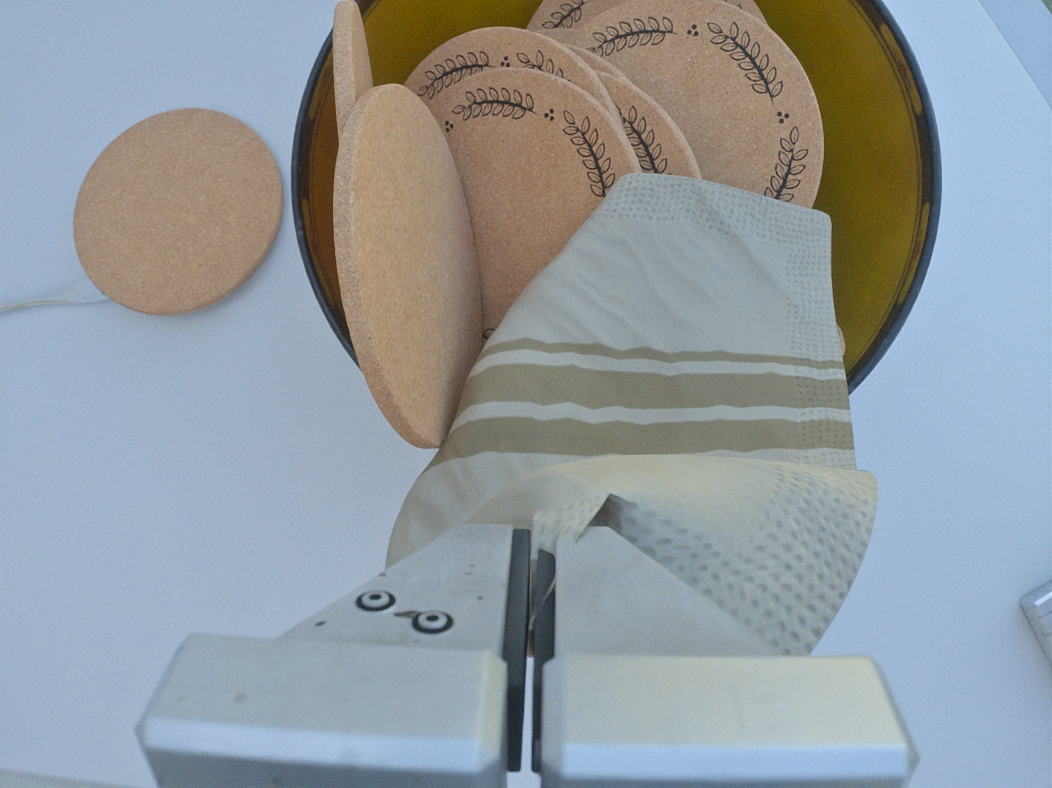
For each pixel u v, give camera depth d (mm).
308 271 255
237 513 357
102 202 361
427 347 222
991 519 328
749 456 210
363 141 189
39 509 365
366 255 187
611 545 89
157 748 56
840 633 330
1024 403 330
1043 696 320
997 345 333
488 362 227
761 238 242
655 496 100
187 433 361
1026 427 329
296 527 354
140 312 355
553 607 82
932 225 239
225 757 56
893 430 334
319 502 354
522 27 311
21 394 370
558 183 252
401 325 205
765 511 103
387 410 199
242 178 360
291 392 358
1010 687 321
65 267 373
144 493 361
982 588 326
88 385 368
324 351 358
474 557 86
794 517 104
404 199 213
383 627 72
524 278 268
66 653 359
